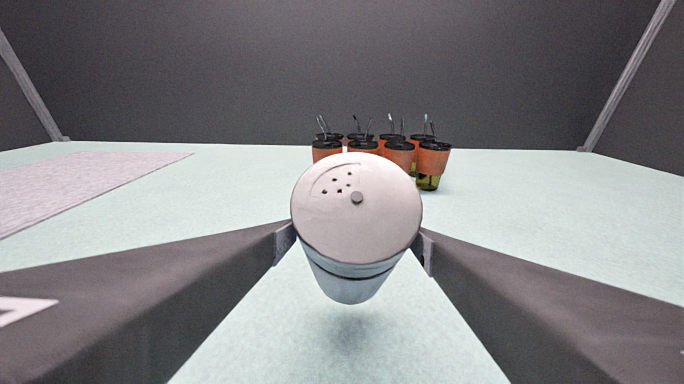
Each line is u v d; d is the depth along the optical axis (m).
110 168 0.527
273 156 0.656
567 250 0.301
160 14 0.605
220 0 0.592
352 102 0.711
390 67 0.667
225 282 0.053
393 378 0.165
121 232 0.315
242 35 0.627
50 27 0.617
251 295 0.226
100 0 0.591
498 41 0.640
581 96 0.710
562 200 0.436
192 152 0.660
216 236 0.070
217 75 0.672
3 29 0.619
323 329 0.196
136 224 0.333
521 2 0.600
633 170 0.610
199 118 0.729
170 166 0.560
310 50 0.645
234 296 0.058
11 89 0.650
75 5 0.596
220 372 0.166
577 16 0.616
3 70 0.635
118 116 0.724
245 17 0.609
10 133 0.649
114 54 0.646
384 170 0.110
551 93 0.705
